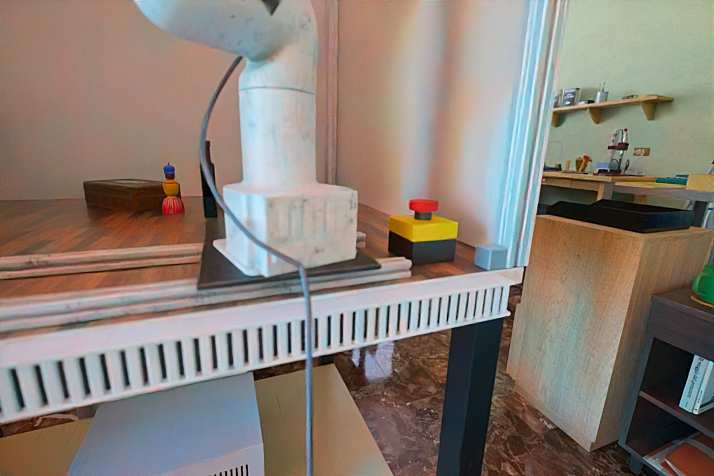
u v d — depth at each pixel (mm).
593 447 1163
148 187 731
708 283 894
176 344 258
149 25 856
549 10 349
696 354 886
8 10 755
